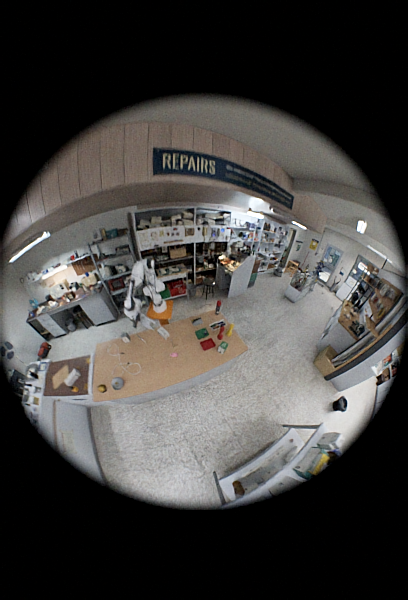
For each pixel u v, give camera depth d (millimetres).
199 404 1242
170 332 1184
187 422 1038
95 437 556
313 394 1075
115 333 2042
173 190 976
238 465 527
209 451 725
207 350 1042
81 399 602
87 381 629
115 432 736
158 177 602
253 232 2879
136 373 817
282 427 835
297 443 489
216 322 1289
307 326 2249
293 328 2234
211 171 683
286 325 2314
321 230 2102
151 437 815
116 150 291
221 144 497
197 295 3093
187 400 1280
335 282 3579
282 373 1500
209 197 1437
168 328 1222
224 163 645
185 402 1256
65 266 1367
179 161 546
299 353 1739
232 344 1090
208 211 2240
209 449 747
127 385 721
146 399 1061
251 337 2115
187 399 1291
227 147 528
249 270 2712
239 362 1737
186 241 2318
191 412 1150
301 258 5141
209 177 722
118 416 934
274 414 1019
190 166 604
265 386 1381
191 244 2582
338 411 628
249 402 1225
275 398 1205
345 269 2910
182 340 1118
